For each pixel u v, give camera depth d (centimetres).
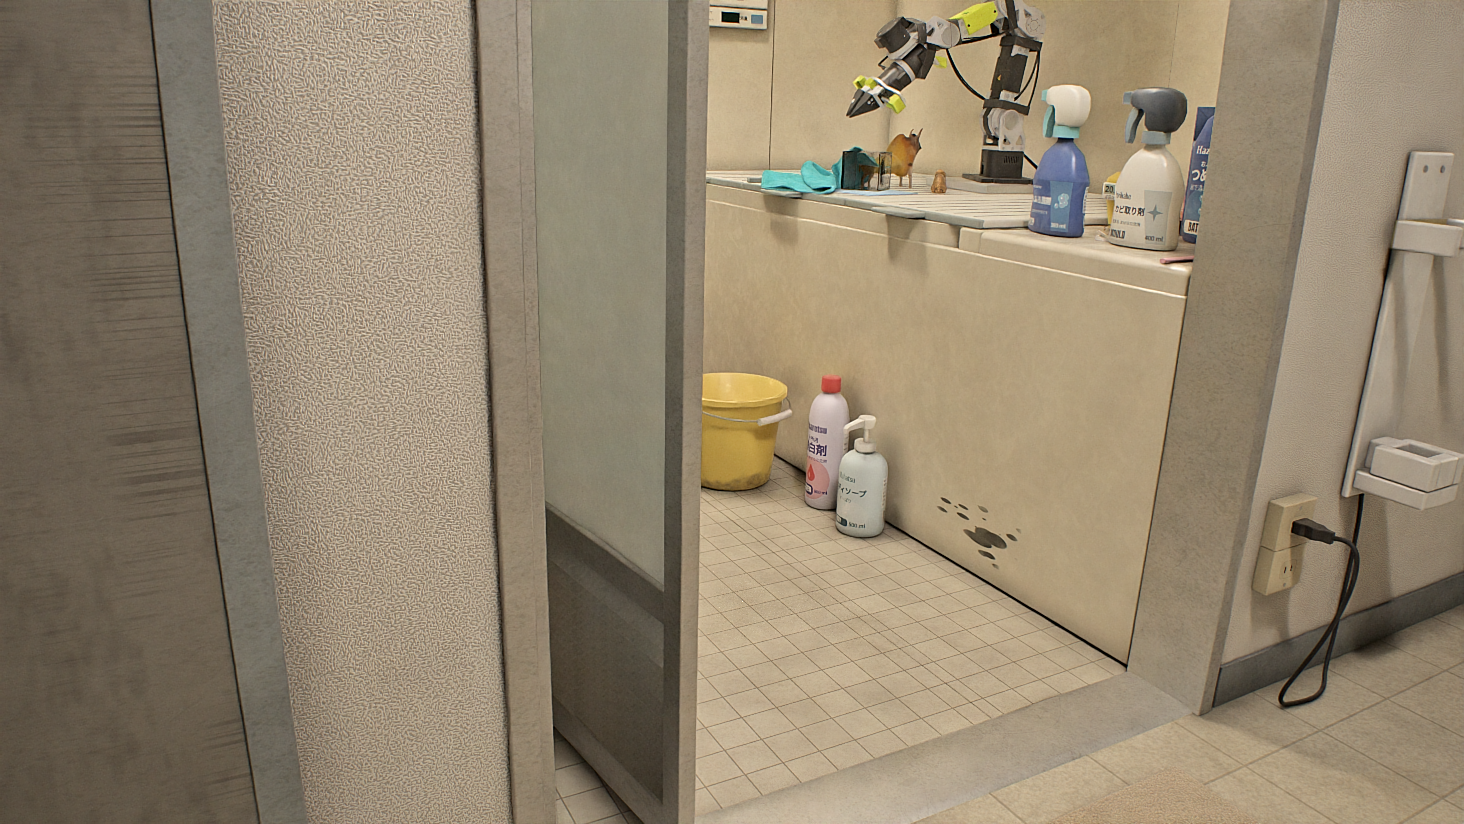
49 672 56.0
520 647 75.8
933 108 262.3
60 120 49.2
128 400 54.2
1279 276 107.9
